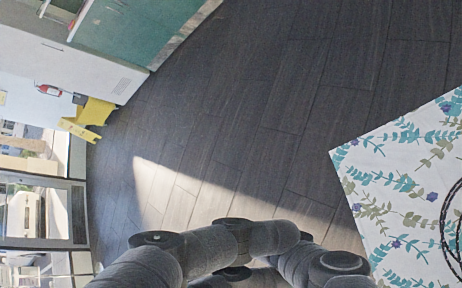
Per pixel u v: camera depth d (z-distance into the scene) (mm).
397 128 351
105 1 1784
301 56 1442
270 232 123
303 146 1317
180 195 1898
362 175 373
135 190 2385
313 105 1327
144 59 2450
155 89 2549
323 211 1165
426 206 300
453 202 277
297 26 1507
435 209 291
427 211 298
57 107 3265
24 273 2024
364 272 90
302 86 1398
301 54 1445
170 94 2318
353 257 98
